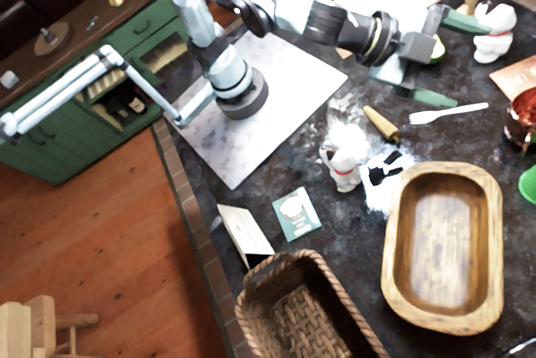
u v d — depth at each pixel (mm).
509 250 635
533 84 737
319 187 831
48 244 2501
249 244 758
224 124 1027
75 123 2303
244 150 955
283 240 808
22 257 2543
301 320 710
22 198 2846
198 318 1824
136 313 1982
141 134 2636
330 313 695
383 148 811
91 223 2430
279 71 1033
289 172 881
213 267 1918
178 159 2376
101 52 775
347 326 674
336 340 671
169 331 1857
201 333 1783
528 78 746
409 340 634
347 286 712
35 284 2379
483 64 806
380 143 819
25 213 2749
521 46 791
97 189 2558
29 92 2058
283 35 1107
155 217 2233
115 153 2656
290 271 683
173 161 2386
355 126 865
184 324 1840
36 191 2818
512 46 799
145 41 2096
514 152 702
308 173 859
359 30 445
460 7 875
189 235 2067
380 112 855
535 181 621
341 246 751
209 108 1080
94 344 2001
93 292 2163
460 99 791
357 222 760
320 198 818
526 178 650
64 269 2339
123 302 2047
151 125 2632
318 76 966
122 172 2535
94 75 746
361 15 448
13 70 2115
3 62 2210
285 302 738
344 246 748
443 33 882
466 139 747
